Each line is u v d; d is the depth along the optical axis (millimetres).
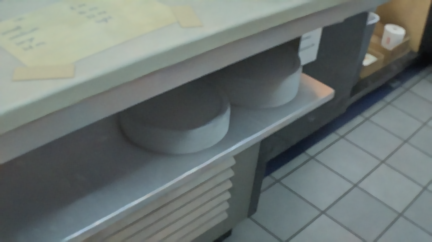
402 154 1479
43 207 442
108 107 376
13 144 327
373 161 1442
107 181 478
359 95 1566
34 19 410
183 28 410
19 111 312
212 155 522
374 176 1387
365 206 1286
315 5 502
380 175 1392
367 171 1403
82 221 433
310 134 1528
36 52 363
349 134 1542
